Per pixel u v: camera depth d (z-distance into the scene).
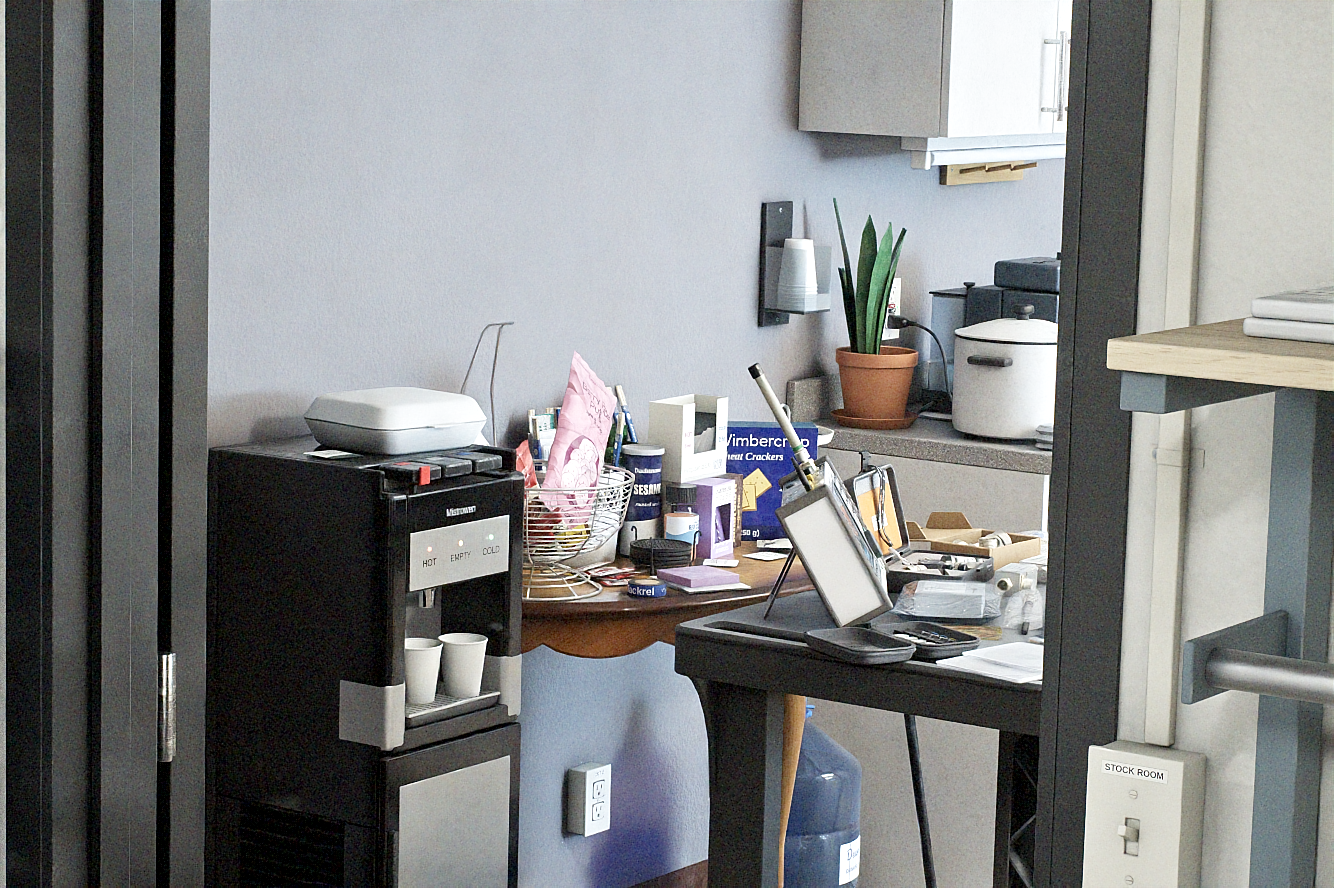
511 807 4.981
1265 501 2.218
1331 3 2.156
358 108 5.107
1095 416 2.279
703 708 4.632
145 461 2.957
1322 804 2.216
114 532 2.917
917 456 6.056
